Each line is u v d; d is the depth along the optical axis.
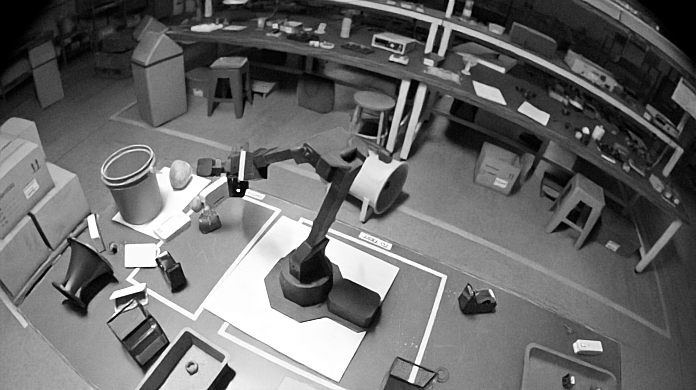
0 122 2.719
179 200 1.080
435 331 0.915
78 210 1.676
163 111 2.591
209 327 0.832
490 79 2.364
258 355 0.809
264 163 0.696
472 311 0.952
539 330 0.960
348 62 2.238
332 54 2.173
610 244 2.474
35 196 1.357
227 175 0.834
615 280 2.276
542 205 2.676
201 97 3.045
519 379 0.853
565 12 4.871
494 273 2.107
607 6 1.374
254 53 3.972
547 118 2.074
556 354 0.877
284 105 3.050
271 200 1.132
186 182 1.110
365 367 0.829
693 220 3.535
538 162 2.963
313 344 0.838
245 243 1.008
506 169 2.472
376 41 2.338
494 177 2.562
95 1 3.743
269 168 2.424
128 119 2.719
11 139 1.271
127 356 0.742
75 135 2.523
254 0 6.517
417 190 2.491
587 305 2.065
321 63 3.896
